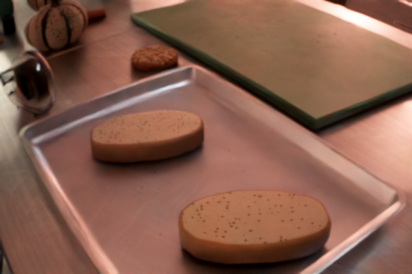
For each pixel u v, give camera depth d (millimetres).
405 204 365
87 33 636
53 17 537
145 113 401
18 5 823
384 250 323
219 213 306
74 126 412
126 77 509
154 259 295
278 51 560
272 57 542
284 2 755
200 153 392
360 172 363
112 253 295
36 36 540
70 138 398
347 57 566
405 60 584
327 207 350
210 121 434
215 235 289
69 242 302
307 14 705
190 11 681
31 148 351
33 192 339
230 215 305
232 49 555
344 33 644
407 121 475
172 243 308
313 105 453
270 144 411
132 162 375
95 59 551
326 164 386
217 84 466
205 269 293
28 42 563
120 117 392
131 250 299
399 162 412
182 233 294
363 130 450
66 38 567
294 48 573
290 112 454
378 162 409
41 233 305
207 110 450
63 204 301
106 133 371
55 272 279
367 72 534
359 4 2213
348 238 300
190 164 379
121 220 320
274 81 489
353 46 602
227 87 456
